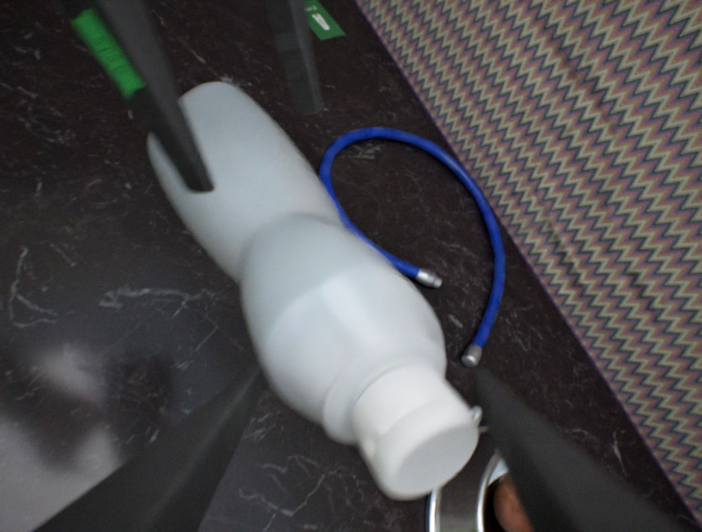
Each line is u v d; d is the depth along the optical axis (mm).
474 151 841
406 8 864
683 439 711
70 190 542
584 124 694
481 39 775
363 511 527
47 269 496
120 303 513
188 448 108
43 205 522
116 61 131
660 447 740
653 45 603
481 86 798
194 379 511
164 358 508
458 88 831
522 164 782
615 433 740
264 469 502
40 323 472
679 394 698
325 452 537
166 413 486
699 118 589
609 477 99
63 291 494
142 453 105
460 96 832
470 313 721
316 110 202
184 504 97
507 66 755
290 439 527
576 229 746
